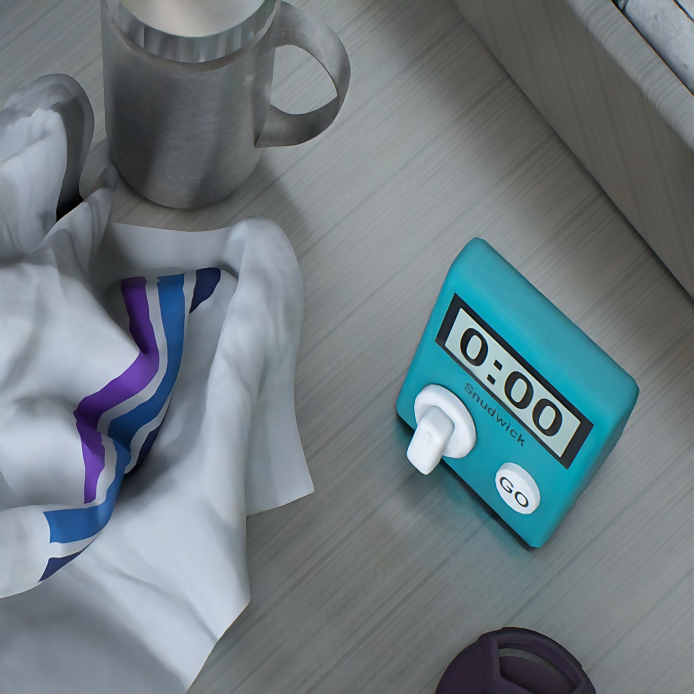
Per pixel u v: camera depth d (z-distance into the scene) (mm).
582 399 525
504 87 654
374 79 658
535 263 627
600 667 574
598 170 631
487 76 656
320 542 593
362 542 593
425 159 645
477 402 565
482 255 541
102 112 658
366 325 622
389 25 666
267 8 560
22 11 676
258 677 578
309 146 649
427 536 592
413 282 627
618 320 618
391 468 602
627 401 522
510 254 629
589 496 595
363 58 661
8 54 669
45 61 668
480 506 595
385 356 617
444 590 585
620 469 598
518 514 582
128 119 607
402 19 667
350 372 615
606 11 593
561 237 630
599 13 593
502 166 642
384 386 613
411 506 596
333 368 616
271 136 627
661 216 609
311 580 589
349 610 584
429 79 657
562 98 628
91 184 647
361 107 654
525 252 629
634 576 584
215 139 601
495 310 535
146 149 614
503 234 632
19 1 678
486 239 632
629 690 571
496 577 586
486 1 642
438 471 601
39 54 669
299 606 586
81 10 675
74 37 671
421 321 621
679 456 599
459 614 582
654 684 571
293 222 638
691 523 590
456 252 630
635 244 628
